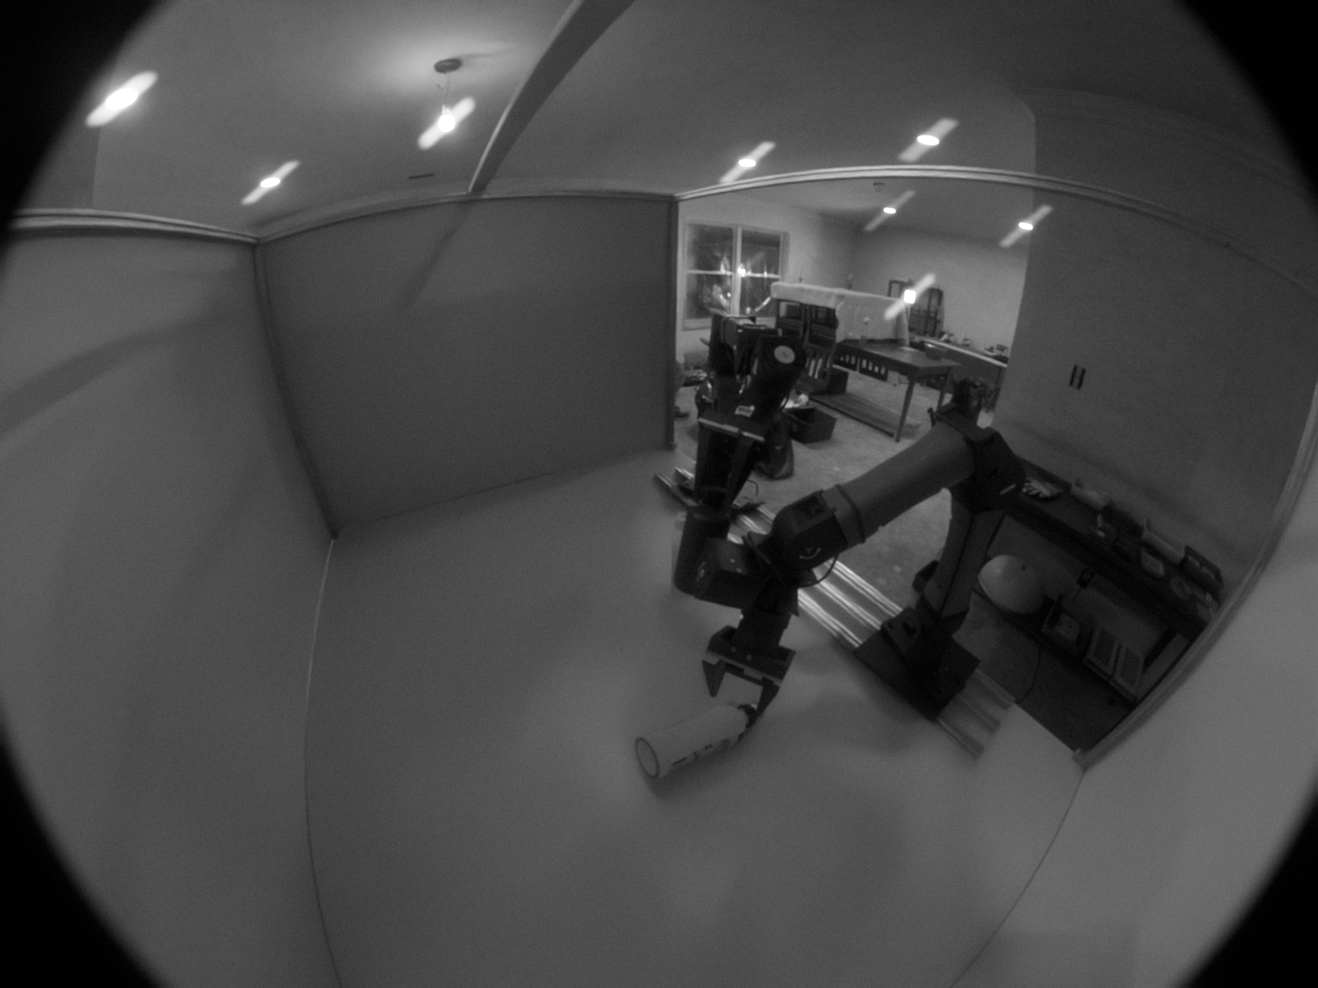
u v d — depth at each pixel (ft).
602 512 3.401
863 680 1.996
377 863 1.013
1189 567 2.264
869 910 0.970
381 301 2.457
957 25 1.799
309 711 1.563
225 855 0.461
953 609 1.634
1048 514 3.486
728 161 9.990
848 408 13.778
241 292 1.545
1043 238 3.480
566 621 2.377
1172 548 2.488
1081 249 3.057
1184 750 0.493
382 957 0.649
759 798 1.479
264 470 1.855
